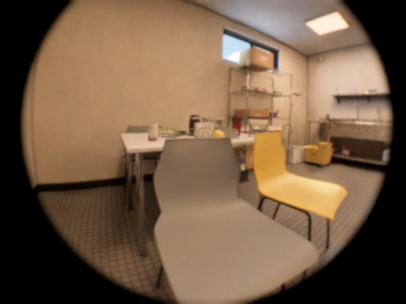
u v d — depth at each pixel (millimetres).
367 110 2998
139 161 881
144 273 784
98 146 1829
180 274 384
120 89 1922
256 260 454
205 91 2546
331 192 897
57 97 1575
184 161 717
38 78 1445
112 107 1888
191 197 715
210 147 783
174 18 2208
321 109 3879
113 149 1919
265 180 1044
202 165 757
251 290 347
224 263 446
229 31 2787
